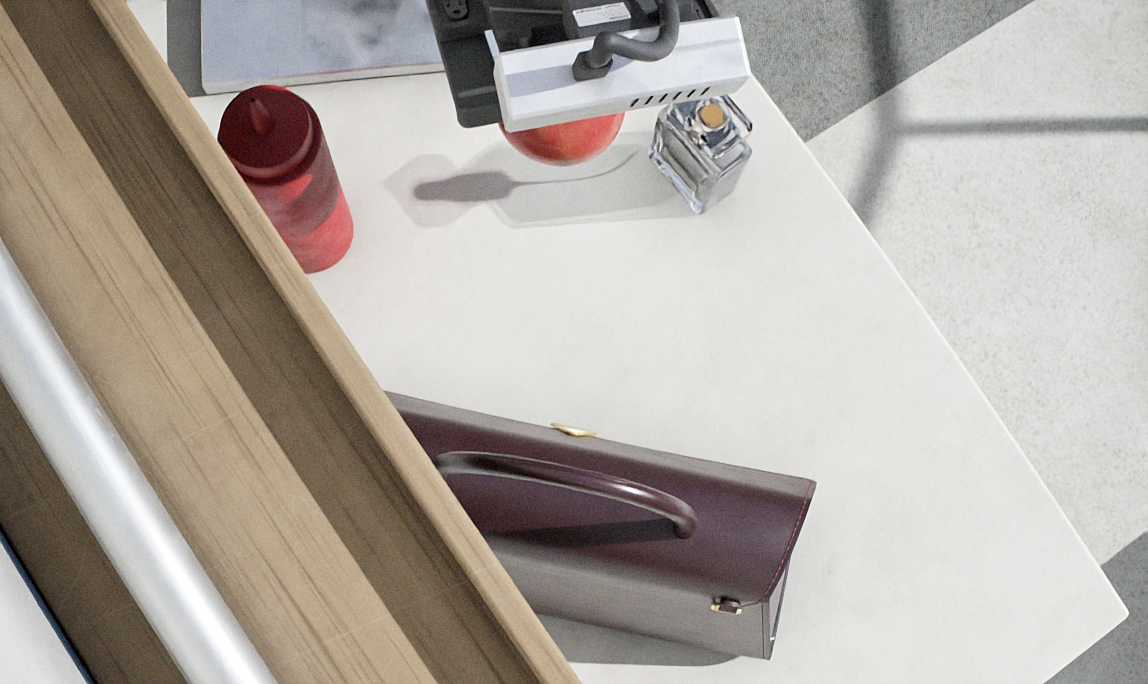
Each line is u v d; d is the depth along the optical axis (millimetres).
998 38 1664
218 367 508
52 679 454
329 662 498
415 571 503
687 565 662
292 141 666
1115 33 1674
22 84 517
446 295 841
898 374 848
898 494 840
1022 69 1661
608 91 479
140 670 495
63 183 513
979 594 836
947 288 1624
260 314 511
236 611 499
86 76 519
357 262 841
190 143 495
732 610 673
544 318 842
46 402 475
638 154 856
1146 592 1594
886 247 1626
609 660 821
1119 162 1653
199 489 503
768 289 850
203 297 511
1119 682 1581
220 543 501
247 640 482
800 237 855
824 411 844
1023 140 1650
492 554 484
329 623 500
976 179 1641
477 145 852
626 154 856
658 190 854
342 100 852
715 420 840
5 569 479
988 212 1637
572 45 476
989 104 1653
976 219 1635
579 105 479
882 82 1649
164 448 504
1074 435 1611
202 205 515
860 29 1655
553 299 844
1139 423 1617
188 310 510
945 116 1648
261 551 502
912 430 845
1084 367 1621
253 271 513
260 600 500
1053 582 839
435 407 703
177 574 472
